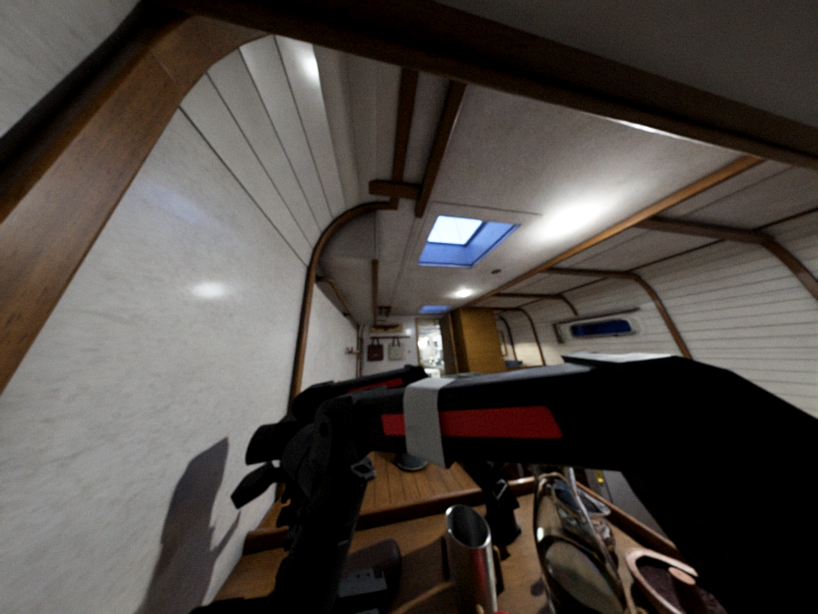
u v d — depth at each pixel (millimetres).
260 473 275
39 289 120
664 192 818
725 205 912
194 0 186
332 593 135
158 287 201
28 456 126
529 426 88
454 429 108
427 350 7330
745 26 209
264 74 316
